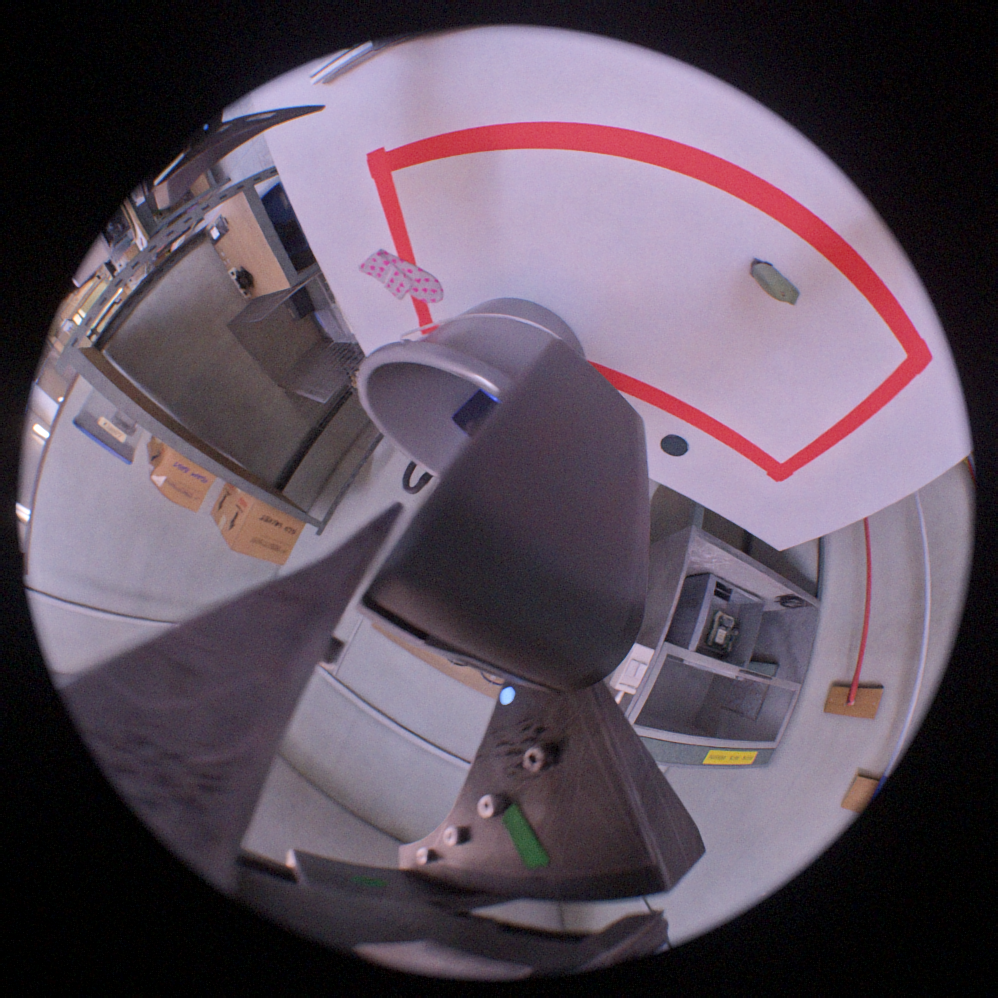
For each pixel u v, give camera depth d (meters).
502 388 0.206
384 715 0.986
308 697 1.006
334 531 1.353
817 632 0.448
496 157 0.130
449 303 0.392
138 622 0.344
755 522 0.456
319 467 1.370
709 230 0.118
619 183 0.121
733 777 0.390
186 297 0.287
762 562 0.989
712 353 0.250
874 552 0.270
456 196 0.195
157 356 0.296
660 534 1.254
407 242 0.285
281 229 0.377
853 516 0.212
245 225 0.210
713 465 0.418
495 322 0.266
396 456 1.499
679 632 0.800
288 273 0.398
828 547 0.540
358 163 0.135
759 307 0.153
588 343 0.356
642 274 0.215
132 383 0.235
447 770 0.876
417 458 0.489
